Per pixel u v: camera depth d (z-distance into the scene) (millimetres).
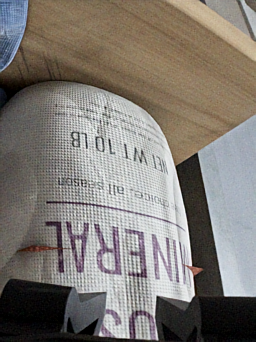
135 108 440
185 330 133
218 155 724
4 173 349
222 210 657
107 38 386
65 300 119
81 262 317
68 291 122
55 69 413
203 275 610
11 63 399
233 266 614
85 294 169
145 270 344
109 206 350
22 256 312
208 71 436
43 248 312
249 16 1211
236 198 703
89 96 405
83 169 354
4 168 352
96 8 354
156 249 361
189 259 401
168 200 399
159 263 357
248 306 120
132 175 380
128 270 334
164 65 423
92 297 161
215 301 121
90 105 398
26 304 118
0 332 105
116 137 392
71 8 351
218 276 589
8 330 107
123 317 313
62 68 413
